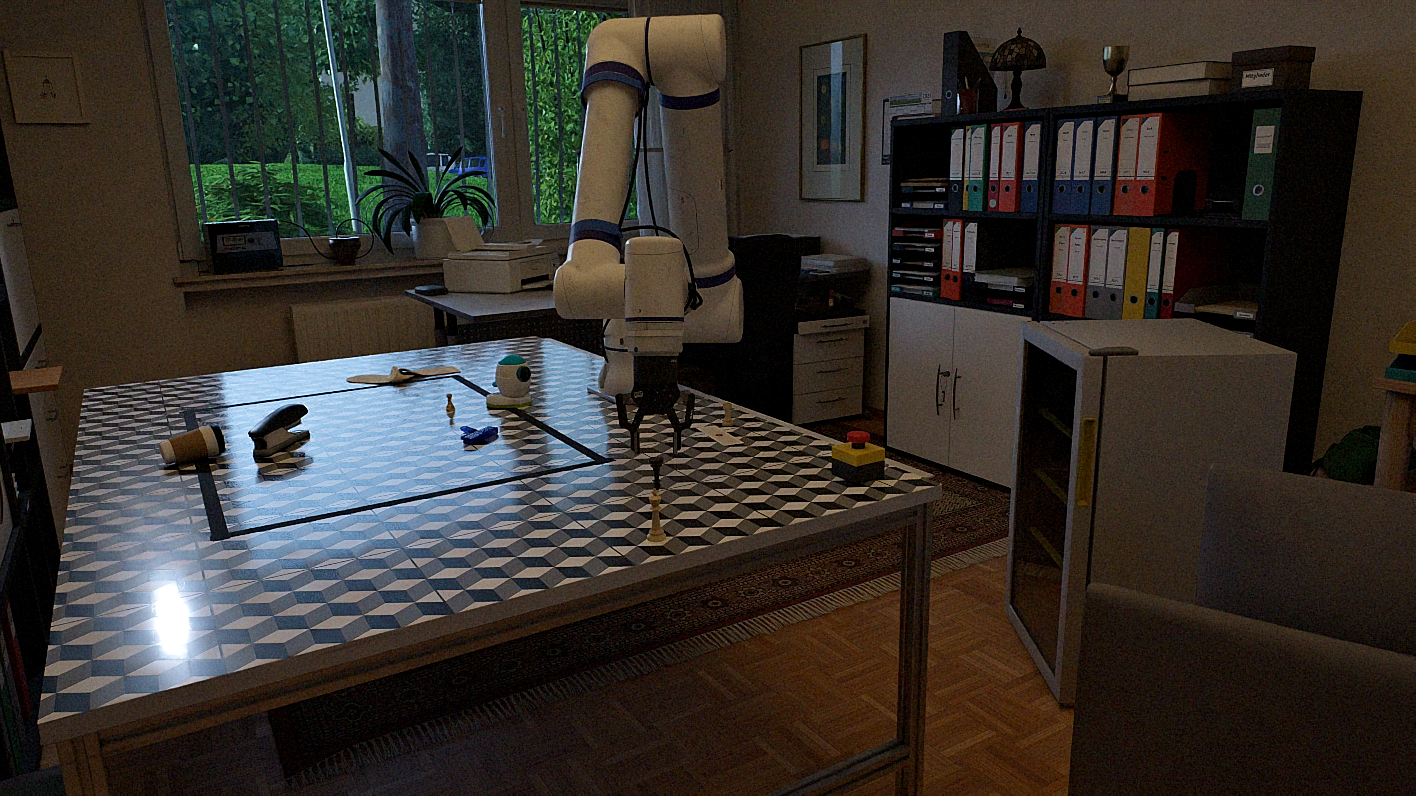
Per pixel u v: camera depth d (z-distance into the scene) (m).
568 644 2.571
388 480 1.720
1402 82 2.689
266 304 4.659
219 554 1.398
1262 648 1.102
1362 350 2.878
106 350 4.210
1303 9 2.880
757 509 1.530
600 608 1.319
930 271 4.013
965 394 3.766
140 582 1.307
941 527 3.334
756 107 5.371
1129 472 2.080
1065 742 2.101
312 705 2.303
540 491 1.641
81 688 1.037
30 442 2.903
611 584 1.309
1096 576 2.142
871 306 4.777
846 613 2.730
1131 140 3.026
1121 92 3.435
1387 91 2.724
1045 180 3.300
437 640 1.198
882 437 4.449
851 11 4.588
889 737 2.135
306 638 1.137
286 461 1.850
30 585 2.379
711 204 2.067
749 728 2.182
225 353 4.605
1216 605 1.726
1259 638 1.105
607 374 2.277
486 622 1.219
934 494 1.624
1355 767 1.059
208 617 1.198
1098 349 2.044
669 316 1.553
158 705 1.028
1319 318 2.895
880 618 2.695
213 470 1.804
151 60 4.296
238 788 2.010
